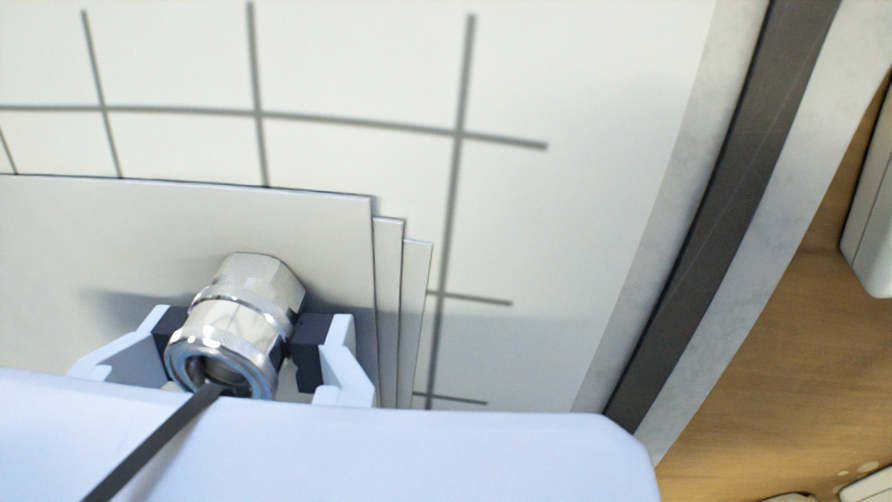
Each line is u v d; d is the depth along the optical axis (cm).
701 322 15.2
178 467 8.9
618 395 17.4
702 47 10.0
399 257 14.6
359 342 16.9
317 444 9.7
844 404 20.0
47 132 13.3
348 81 11.7
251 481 8.8
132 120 12.9
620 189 12.7
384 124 12.4
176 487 8.5
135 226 14.8
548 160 12.4
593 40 10.4
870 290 12.7
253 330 13.0
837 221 14.2
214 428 9.8
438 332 16.8
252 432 9.8
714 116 11.1
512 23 10.4
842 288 15.9
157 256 15.5
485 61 11.1
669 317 14.8
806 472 24.1
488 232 14.0
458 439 9.9
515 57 10.9
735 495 26.0
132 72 11.9
